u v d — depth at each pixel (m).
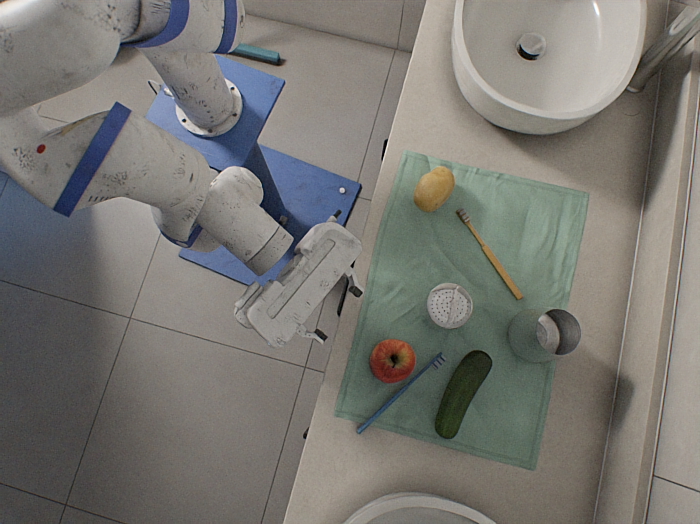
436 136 0.912
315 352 1.610
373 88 1.816
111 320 1.621
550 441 0.801
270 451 1.543
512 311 0.842
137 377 1.584
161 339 1.611
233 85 0.951
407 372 0.766
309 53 1.843
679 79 0.870
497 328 0.838
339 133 1.775
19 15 0.391
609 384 0.821
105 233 1.684
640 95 0.938
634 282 0.852
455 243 0.868
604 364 0.828
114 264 1.661
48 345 1.600
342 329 0.834
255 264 0.681
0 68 0.405
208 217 0.652
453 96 0.930
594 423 0.807
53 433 1.542
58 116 1.774
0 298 1.630
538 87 0.916
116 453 1.533
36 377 1.578
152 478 1.519
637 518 0.684
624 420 0.770
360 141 1.770
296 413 1.568
